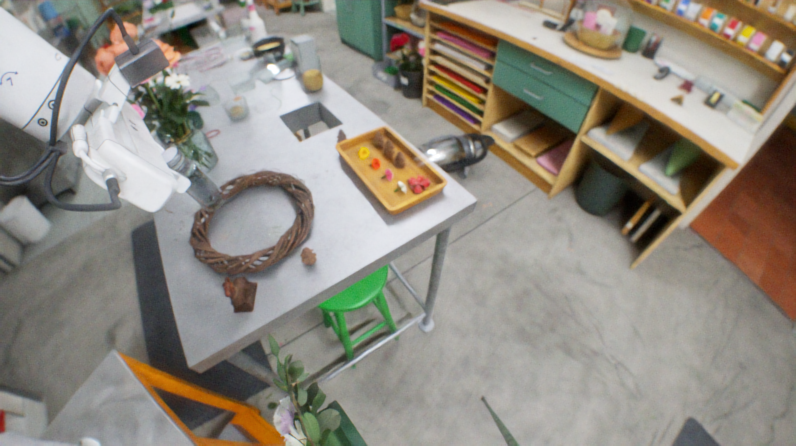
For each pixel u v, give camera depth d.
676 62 1.403
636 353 1.359
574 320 1.489
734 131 1.049
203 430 1.218
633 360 1.340
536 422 1.219
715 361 1.281
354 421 1.258
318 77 1.099
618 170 1.823
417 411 1.277
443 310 1.557
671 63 1.406
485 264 1.708
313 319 1.544
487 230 1.847
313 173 0.857
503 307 1.553
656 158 1.430
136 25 4.973
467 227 1.864
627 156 1.426
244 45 1.517
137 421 0.495
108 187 0.188
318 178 0.844
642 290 1.564
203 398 0.882
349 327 1.517
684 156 1.310
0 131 1.528
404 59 2.576
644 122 1.622
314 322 1.535
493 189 2.048
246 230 0.743
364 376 1.374
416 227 0.734
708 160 1.468
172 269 0.680
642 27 1.461
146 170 0.227
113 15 0.198
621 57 1.437
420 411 1.277
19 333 1.448
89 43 3.744
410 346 1.453
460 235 1.830
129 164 0.215
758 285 1.517
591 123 1.540
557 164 1.959
